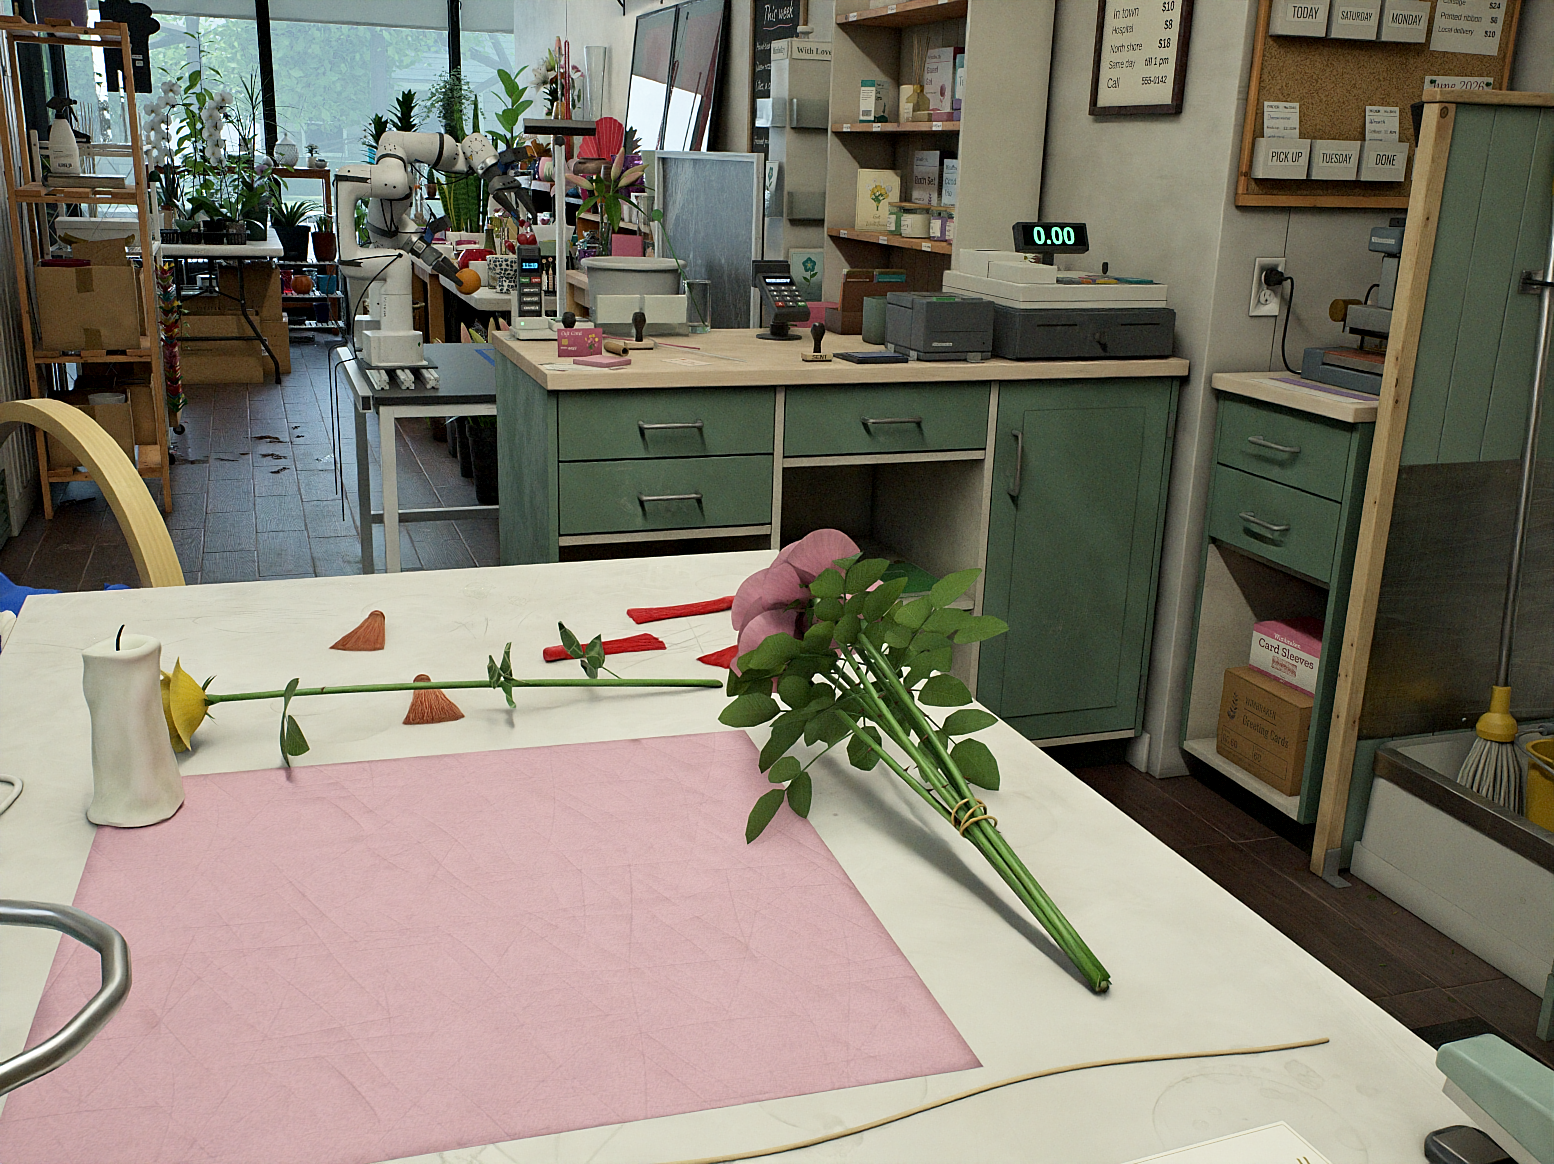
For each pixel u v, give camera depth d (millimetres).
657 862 901
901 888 879
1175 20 2989
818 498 3455
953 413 2883
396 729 1093
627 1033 726
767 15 5237
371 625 1297
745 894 865
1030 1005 762
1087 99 3330
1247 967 805
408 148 3896
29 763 1016
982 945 818
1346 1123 677
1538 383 2602
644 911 843
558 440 2640
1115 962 806
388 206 3740
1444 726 2831
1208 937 835
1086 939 828
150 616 1333
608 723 1117
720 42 5654
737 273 3868
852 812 979
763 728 1117
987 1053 720
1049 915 802
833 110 4165
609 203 5488
